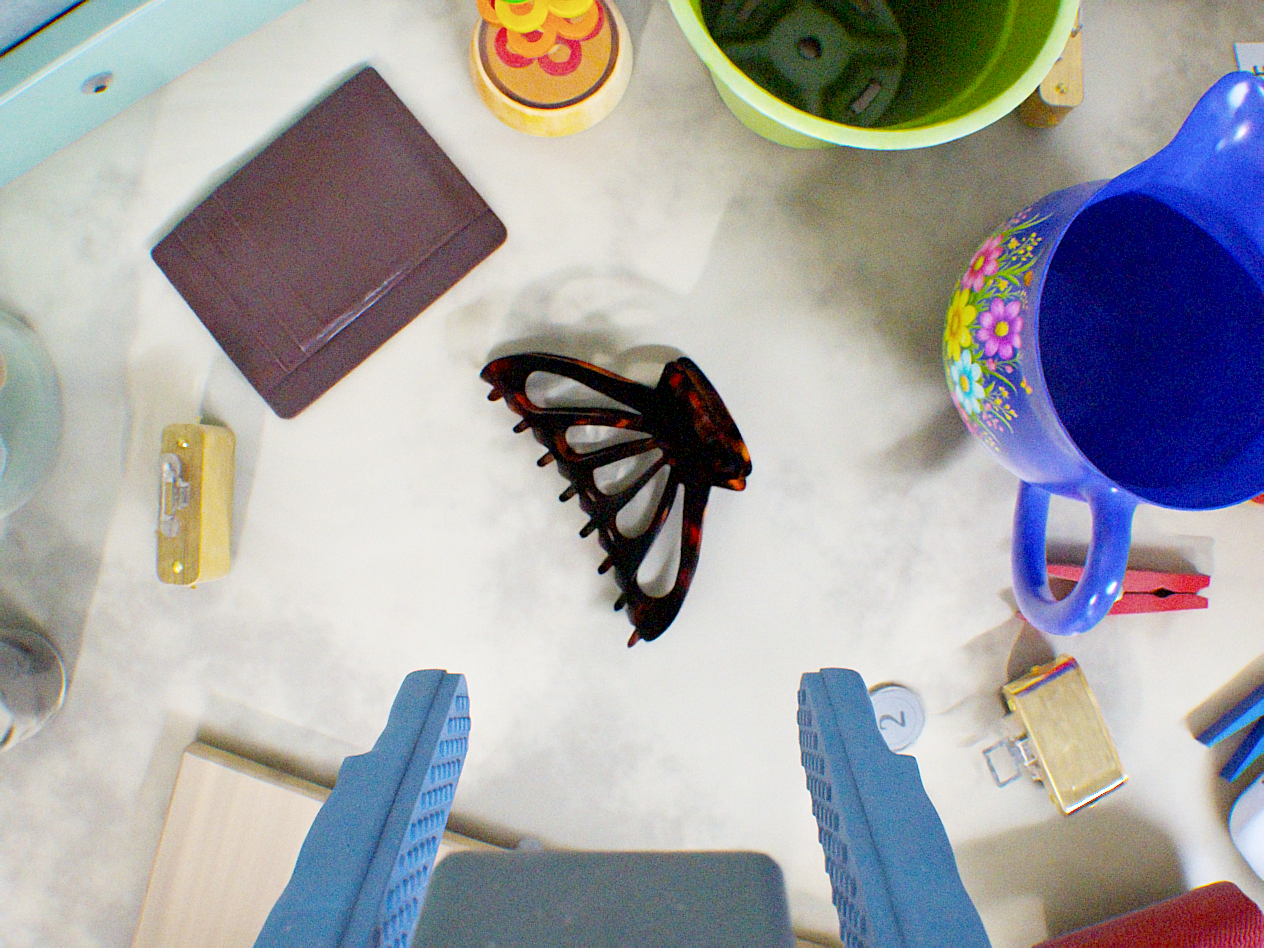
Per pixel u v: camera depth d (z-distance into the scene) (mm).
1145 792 423
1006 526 416
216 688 407
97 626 405
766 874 99
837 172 408
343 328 400
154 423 402
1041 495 382
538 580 410
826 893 420
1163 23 410
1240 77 286
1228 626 422
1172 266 377
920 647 417
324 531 406
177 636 406
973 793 420
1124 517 318
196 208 393
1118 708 421
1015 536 382
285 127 399
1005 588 417
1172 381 390
